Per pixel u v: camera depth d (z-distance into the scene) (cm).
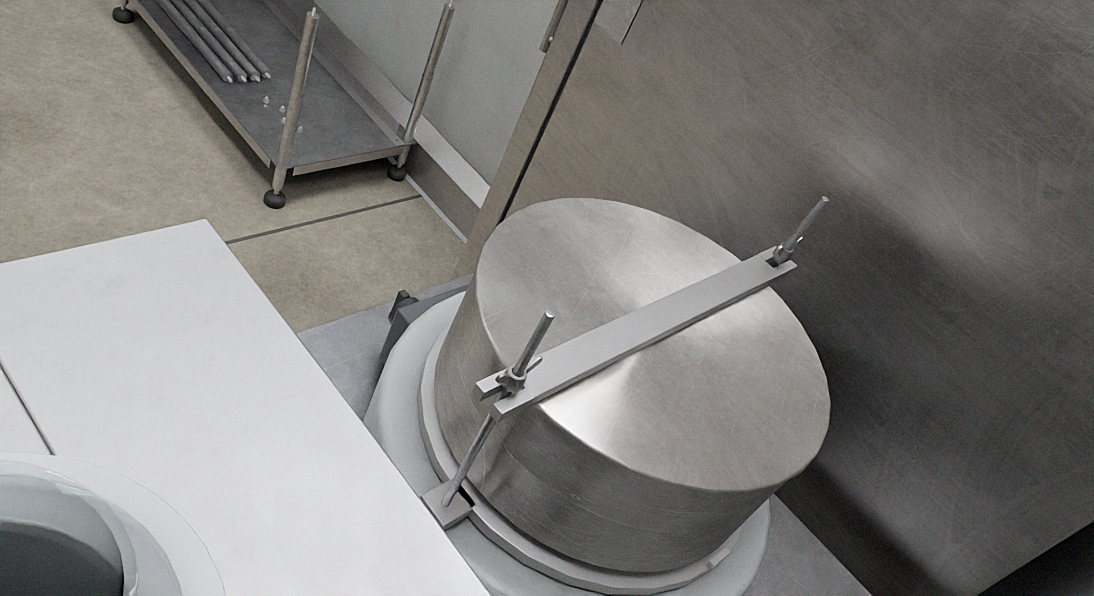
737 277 76.1
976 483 85.5
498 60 205.7
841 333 90.8
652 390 63.8
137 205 193.6
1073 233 73.8
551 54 107.8
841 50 82.8
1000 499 84.3
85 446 31.2
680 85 96.0
